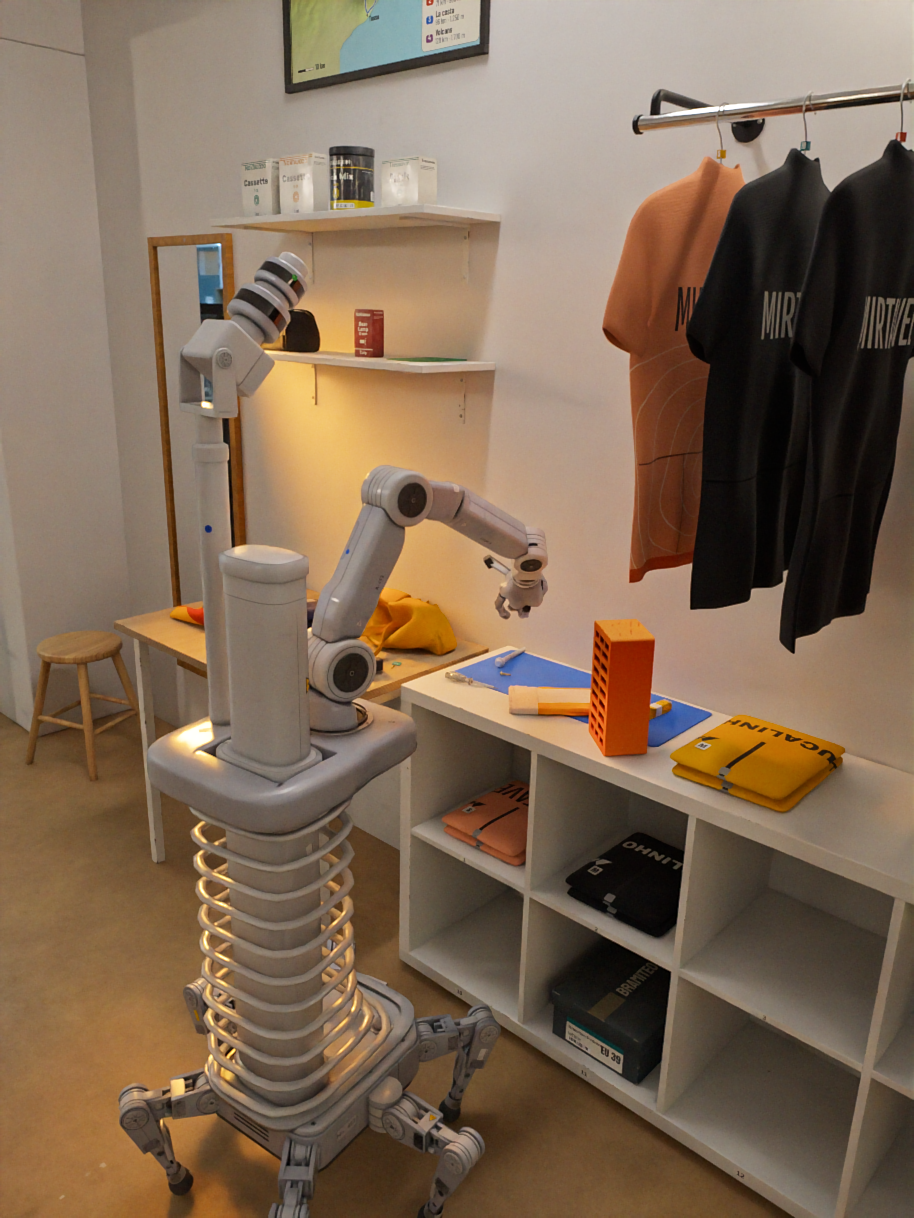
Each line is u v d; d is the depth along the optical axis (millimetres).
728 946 1927
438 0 2239
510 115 2178
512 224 2237
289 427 2963
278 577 1423
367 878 2878
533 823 2045
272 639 1456
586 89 2035
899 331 1489
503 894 2696
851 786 1807
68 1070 2134
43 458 3512
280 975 1623
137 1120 1730
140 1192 1846
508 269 2272
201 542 1573
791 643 1425
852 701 1918
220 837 3078
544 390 2274
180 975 2444
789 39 1738
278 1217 1526
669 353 1529
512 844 2192
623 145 2004
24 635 3615
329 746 1597
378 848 3038
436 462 2565
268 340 1550
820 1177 1833
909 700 1840
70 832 3086
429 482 1644
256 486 3146
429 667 2407
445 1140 1684
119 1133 1976
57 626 3699
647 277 1458
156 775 1563
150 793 2852
